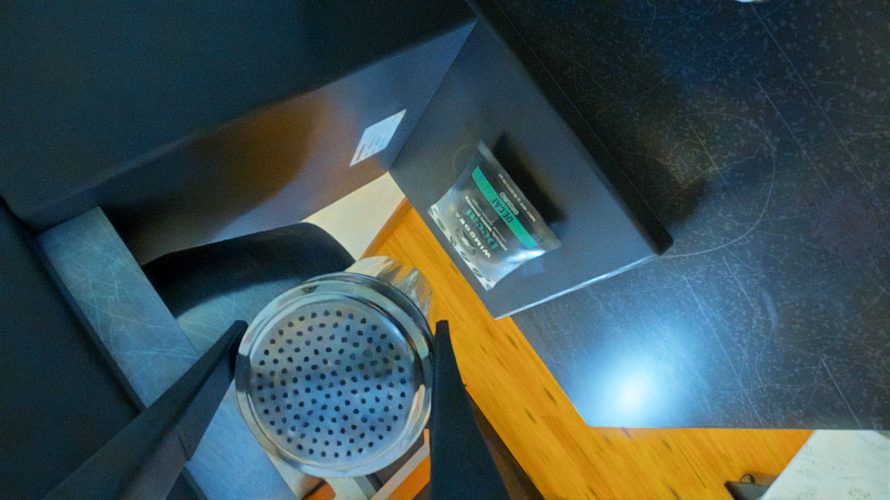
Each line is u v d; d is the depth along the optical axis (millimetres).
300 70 301
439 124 476
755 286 347
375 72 336
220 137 282
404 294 192
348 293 171
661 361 460
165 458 138
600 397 566
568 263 438
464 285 2651
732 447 1753
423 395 173
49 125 243
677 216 367
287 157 369
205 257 317
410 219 2729
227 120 277
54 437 207
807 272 314
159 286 292
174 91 270
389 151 526
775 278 333
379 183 1773
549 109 366
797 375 358
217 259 316
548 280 473
